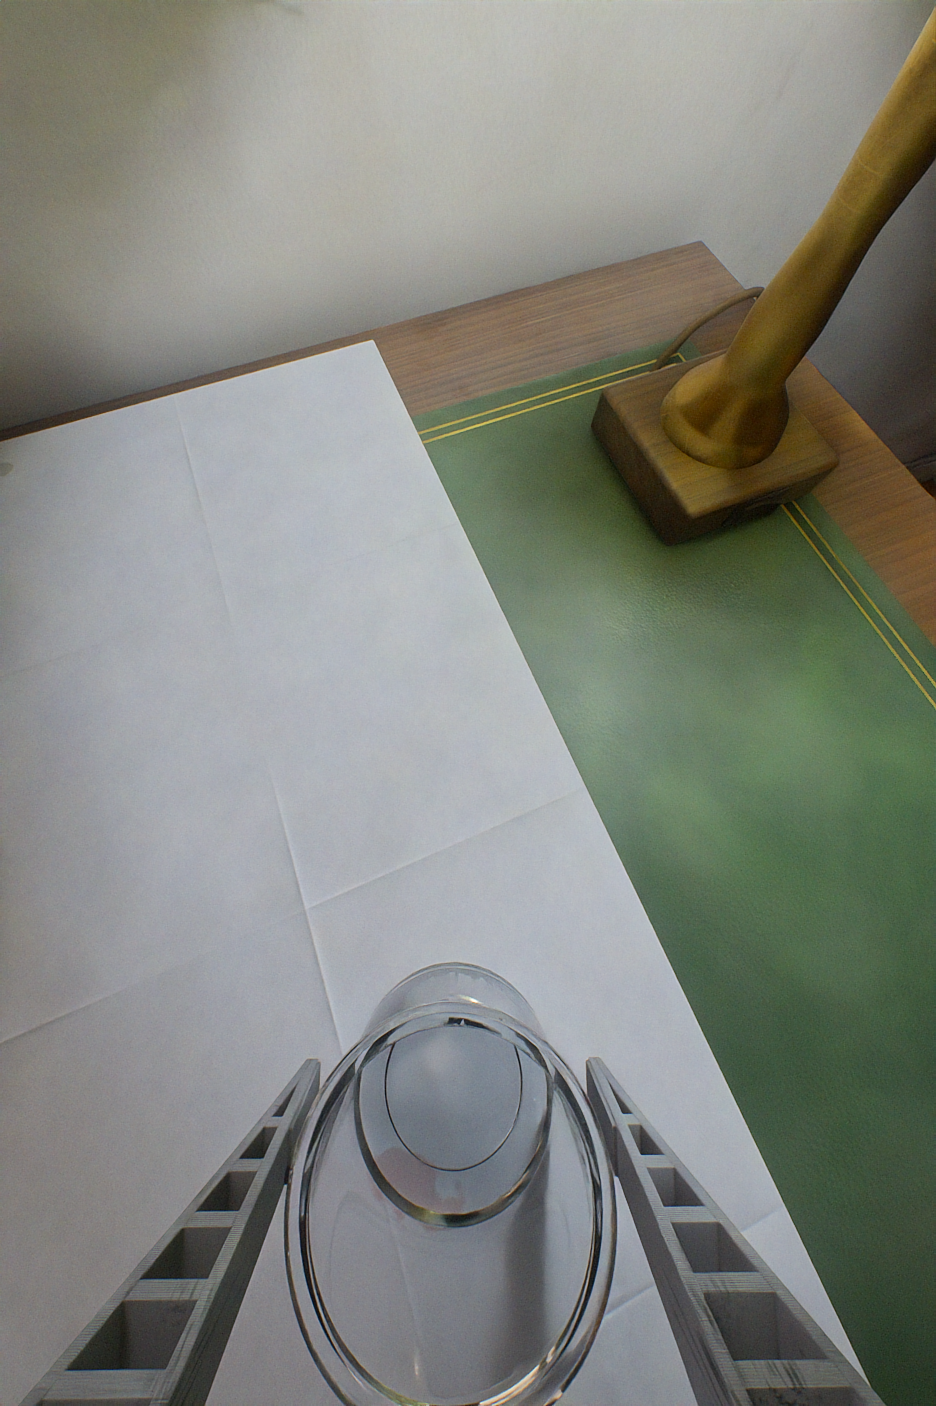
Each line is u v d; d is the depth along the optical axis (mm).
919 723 227
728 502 236
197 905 198
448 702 228
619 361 308
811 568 256
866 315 537
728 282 336
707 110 293
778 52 280
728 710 228
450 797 213
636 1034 183
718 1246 99
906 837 209
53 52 187
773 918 198
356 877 202
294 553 256
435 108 245
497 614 245
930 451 1072
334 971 190
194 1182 168
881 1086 179
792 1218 166
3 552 255
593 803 213
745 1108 176
